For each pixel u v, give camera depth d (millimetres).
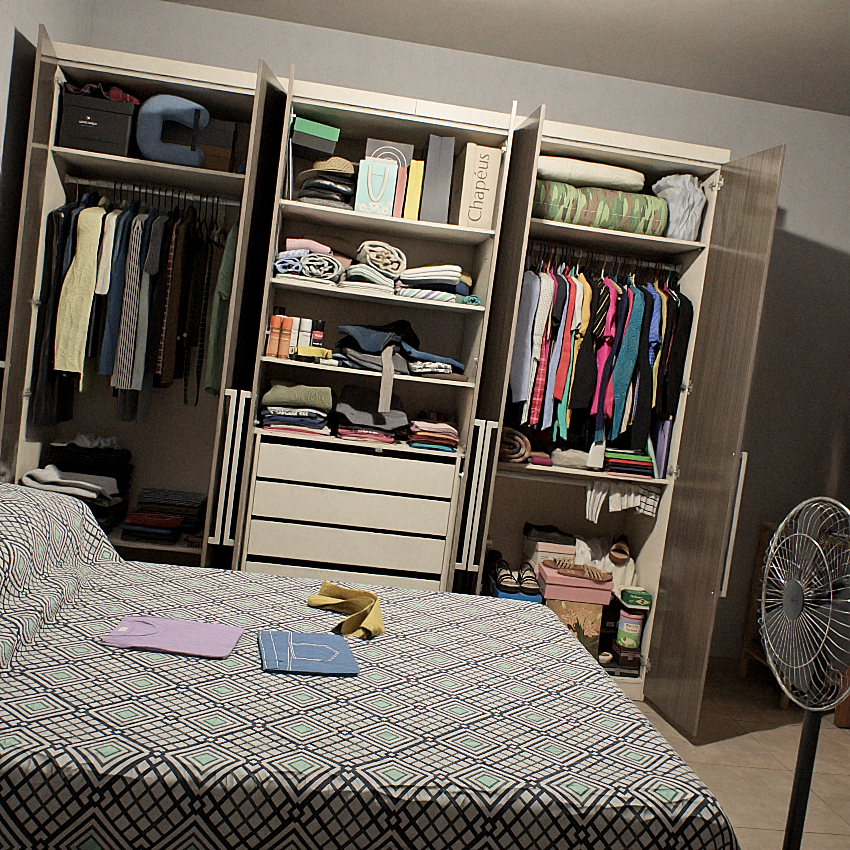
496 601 2957
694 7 3576
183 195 4065
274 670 2077
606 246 4419
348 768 1645
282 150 3384
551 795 1655
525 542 4592
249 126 4336
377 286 3940
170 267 3872
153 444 4408
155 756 1597
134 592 2551
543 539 4361
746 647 4748
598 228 4011
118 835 1544
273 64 4346
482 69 4447
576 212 4049
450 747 1801
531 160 3522
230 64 4326
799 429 4756
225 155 3949
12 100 3365
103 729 1683
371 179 3915
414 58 4410
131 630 2214
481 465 3564
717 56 4064
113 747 1611
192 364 4397
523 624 2737
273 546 3985
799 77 4190
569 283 4100
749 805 3266
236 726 1770
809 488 4787
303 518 3989
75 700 1792
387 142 4058
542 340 4067
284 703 1912
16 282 3329
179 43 4295
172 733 1703
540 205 4009
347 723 1852
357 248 4432
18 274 3328
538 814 1630
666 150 3981
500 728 1929
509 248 3712
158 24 4279
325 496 3991
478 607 2863
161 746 1640
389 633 2481
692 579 3862
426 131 4046
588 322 4062
